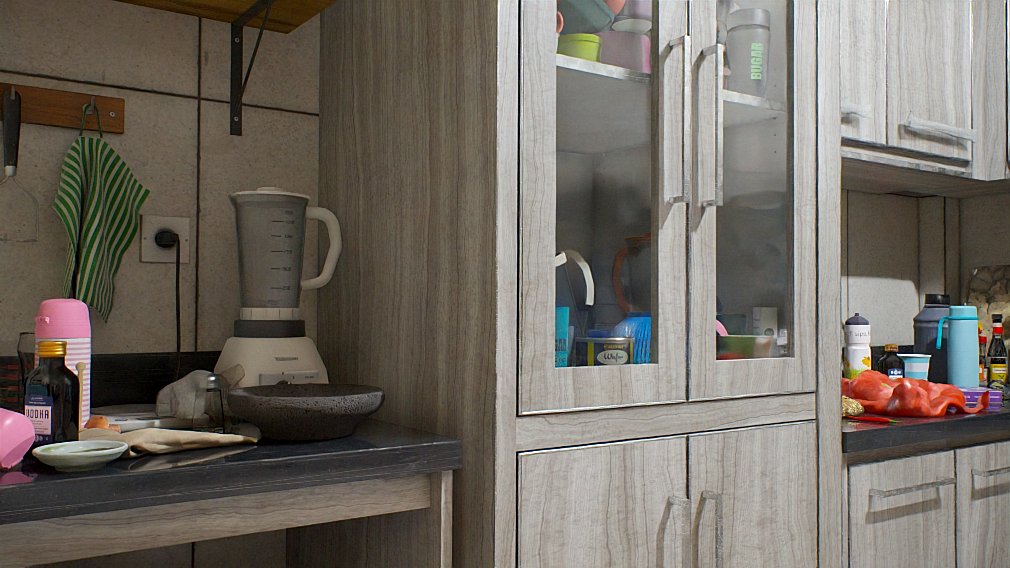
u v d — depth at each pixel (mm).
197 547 1585
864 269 2779
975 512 1951
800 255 1596
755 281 1717
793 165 1591
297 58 1708
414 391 1394
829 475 1635
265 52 1671
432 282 1353
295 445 1145
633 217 2003
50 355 1025
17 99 1390
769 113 1652
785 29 1670
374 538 1373
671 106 1412
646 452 1368
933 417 1886
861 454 1742
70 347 1200
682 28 1429
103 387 1479
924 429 1802
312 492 1133
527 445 1242
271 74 1677
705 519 1442
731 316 1683
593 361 1397
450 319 1308
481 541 1229
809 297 1609
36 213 1415
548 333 1261
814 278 1618
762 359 1531
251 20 1614
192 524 1046
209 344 1602
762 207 1706
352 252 1591
